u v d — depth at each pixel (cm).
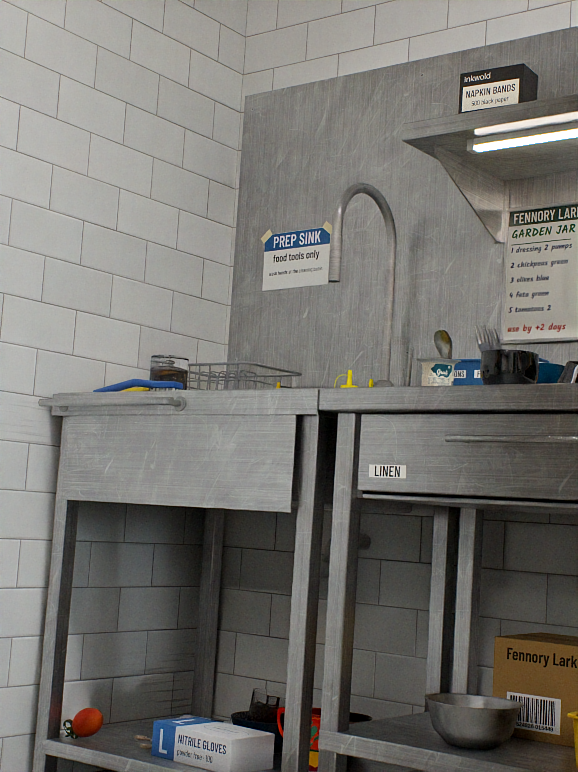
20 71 256.7
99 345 273.1
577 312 248.3
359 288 283.3
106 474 247.9
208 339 302.3
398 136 282.0
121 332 278.6
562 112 219.6
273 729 247.2
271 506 221.2
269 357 297.1
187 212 297.0
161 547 287.8
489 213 257.9
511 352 204.8
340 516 214.8
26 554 255.7
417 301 273.2
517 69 229.0
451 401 200.5
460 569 249.8
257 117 309.2
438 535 255.9
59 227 264.4
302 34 304.3
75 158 268.5
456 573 259.4
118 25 279.6
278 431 222.4
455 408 200.0
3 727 250.3
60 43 265.7
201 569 294.1
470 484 199.9
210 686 291.1
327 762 210.1
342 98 293.4
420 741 205.9
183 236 295.7
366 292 282.0
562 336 249.6
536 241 255.9
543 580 247.3
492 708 212.5
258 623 289.7
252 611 291.2
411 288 274.6
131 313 281.3
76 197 268.5
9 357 253.0
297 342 292.4
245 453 226.5
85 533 268.9
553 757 199.3
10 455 252.8
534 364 206.1
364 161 287.0
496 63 268.5
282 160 302.4
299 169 298.7
